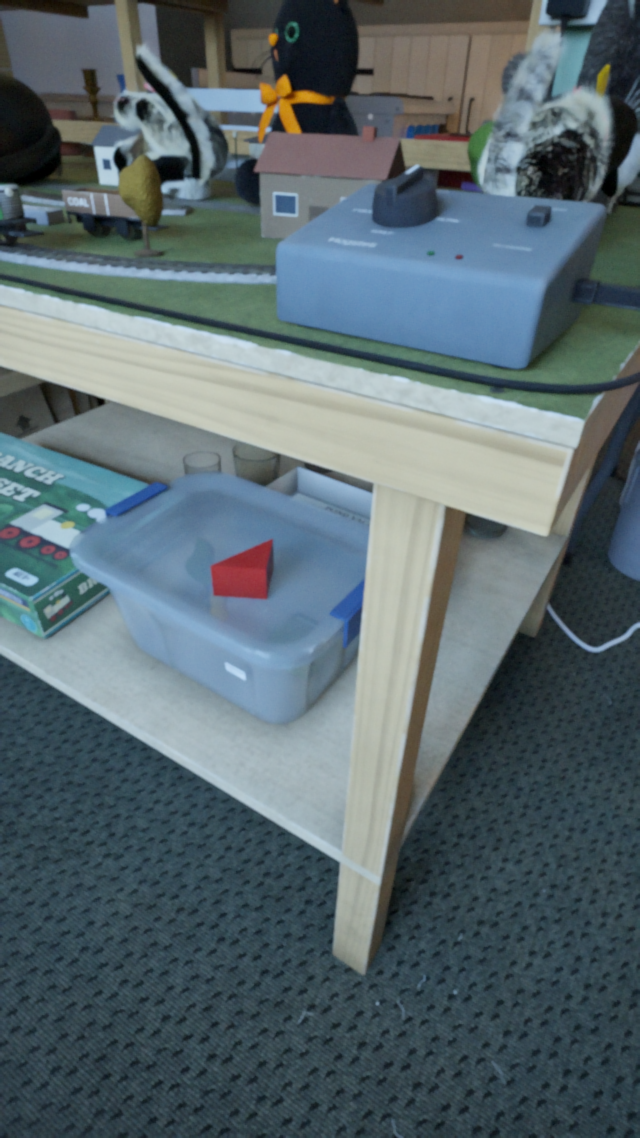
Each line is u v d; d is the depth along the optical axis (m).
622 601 1.297
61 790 0.908
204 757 0.680
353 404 0.295
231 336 0.317
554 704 1.065
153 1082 0.641
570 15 0.760
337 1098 0.634
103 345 0.368
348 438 0.307
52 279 0.407
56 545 0.866
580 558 1.419
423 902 0.793
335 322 0.316
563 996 0.713
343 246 0.301
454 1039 0.677
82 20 2.049
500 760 0.970
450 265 0.275
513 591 0.931
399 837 0.590
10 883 0.799
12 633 0.829
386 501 0.351
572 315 0.324
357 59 0.634
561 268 0.270
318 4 0.593
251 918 0.772
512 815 0.895
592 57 0.635
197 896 0.792
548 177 0.433
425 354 0.302
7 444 1.114
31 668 0.789
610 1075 0.655
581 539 1.482
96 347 0.372
